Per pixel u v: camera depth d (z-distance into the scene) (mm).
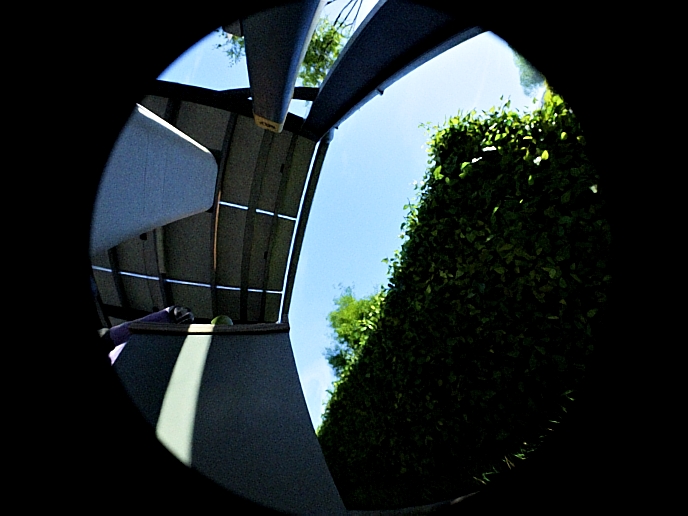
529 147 448
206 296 1867
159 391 168
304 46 254
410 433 754
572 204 341
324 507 116
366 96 706
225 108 1090
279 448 185
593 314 239
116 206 124
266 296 2277
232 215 1682
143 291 1410
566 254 344
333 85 740
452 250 811
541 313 418
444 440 563
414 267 995
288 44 216
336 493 139
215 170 507
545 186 418
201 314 1913
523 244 467
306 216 1955
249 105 1059
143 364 186
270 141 1401
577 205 321
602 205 245
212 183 511
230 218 1684
